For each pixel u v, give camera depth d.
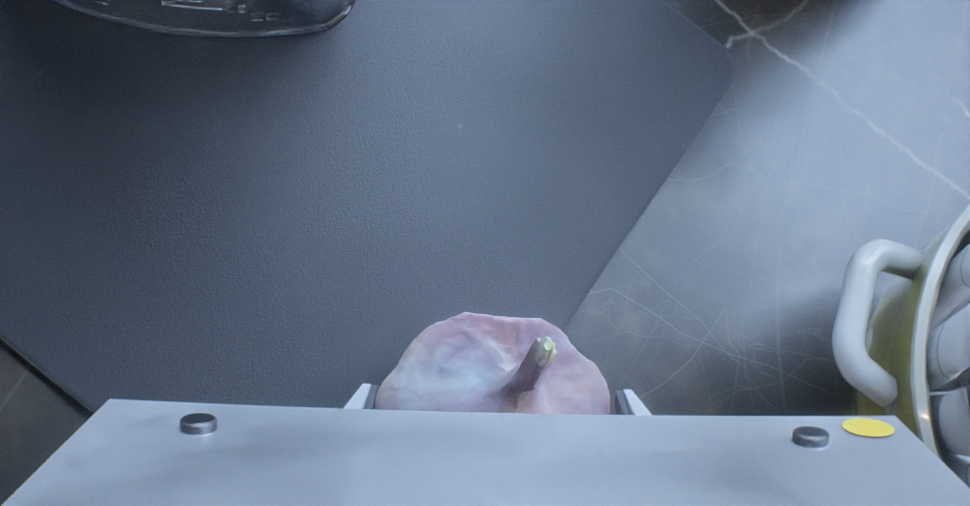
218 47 0.297
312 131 0.297
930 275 0.243
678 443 0.165
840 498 0.144
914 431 0.239
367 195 0.296
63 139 0.283
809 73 0.335
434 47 0.309
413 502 0.142
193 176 0.288
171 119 0.290
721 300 0.313
